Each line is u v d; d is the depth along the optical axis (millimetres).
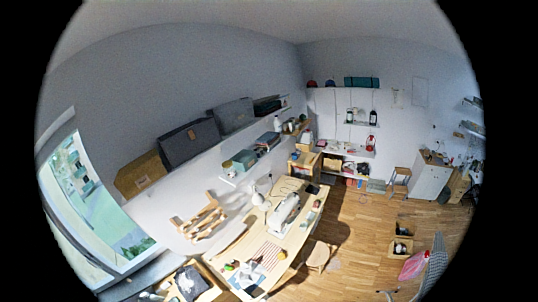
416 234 524
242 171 929
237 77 955
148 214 522
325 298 544
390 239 782
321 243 955
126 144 436
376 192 1555
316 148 1852
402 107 1060
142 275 367
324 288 673
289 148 1789
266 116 961
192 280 499
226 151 976
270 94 1311
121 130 406
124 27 222
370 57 1101
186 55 611
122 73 346
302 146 1838
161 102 567
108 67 264
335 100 1768
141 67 424
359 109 1577
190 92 694
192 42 611
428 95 635
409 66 719
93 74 197
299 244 816
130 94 416
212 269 685
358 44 1115
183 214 719
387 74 1042
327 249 872
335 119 1908
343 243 1125
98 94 259
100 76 240
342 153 1704
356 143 1829
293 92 1712
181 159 526
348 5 432
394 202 1221
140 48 378
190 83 681
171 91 600
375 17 450
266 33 1114
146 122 517
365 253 846
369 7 350
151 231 517
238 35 870
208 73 761
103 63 228
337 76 1577
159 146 592
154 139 565
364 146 1682
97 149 293
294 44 1644
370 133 1585
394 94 1086
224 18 643
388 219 1059
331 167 1947
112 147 369
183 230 669
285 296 710
